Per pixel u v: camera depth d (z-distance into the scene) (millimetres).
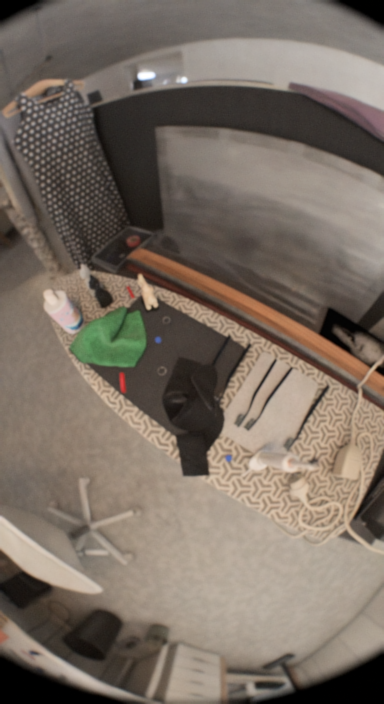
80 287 686
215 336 555
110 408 1335
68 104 478
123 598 687
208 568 815
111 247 955
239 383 497
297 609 531
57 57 446
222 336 553
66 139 607
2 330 1740
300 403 457
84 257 1084
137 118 665
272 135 503
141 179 1016
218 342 546
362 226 526
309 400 457
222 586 735
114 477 1126
